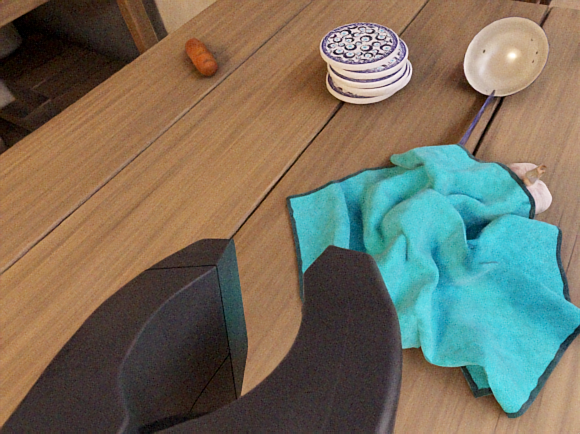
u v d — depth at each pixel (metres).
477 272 0.313
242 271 0.375
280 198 0.425
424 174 0.376
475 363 0.275
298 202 0.416
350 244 0.377
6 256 0.417
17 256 0.417
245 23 0.665
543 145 0.430
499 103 0.503
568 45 0.532
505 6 0.608
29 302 0.380
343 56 0.484
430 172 0.358
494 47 0.492
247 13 0.686
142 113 0.543
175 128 0.517
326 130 0.483
